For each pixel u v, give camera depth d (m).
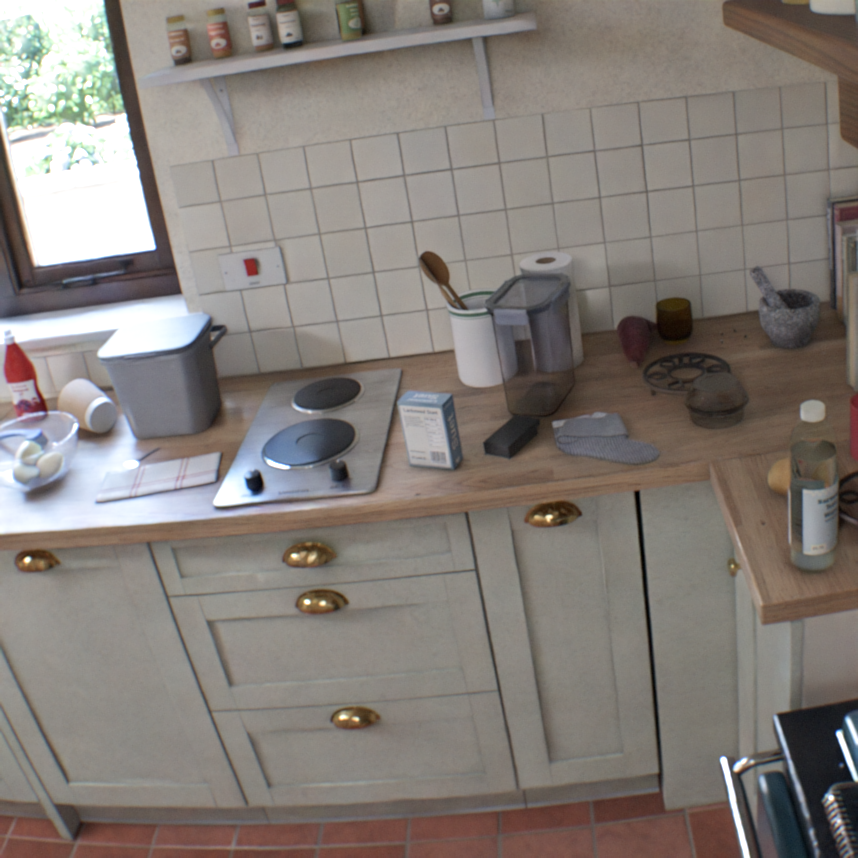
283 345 2.234
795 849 1.036
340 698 1.864
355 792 1.954
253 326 2.216
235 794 1.952
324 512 1.673
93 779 1.948
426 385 2.092
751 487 1.572
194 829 2.055
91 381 2.249
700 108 2.094
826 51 0.745
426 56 2.045
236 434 1.972
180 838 2.028
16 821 2.056
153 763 1.930
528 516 1.734
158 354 1.911
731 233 2.187
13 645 1.820
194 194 2.112
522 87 2.074
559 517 1.713
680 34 2.049
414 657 1.843
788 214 2.177
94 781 1.951
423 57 2.046
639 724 1.912
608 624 1.833
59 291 2.336
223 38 1.963
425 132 2.089
